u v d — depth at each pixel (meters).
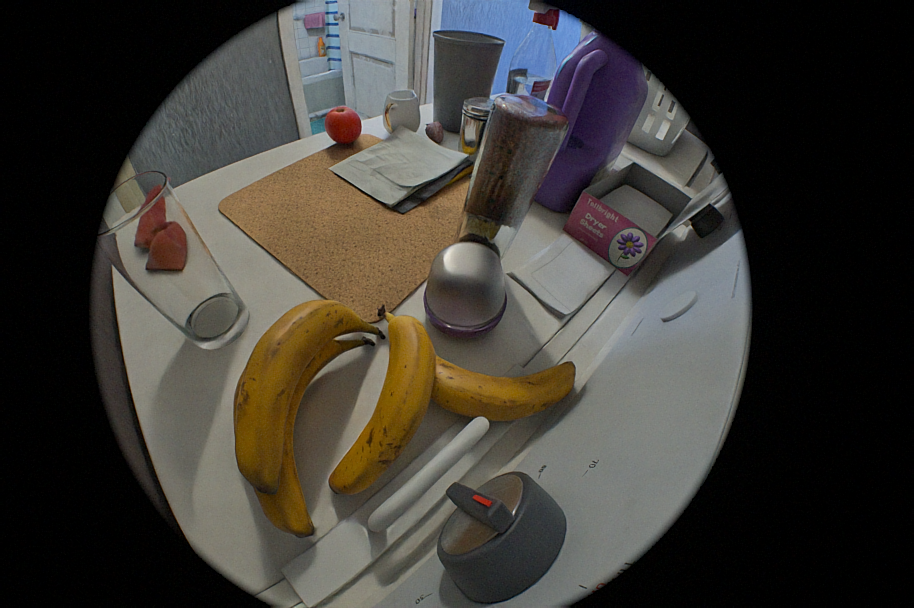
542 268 0.331
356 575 0.165
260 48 0.956
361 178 0.410
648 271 0.349
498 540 0.100
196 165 1.105
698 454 0.088
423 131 0.535
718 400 0.100
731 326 0.130
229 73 0.949
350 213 0.372
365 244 0.340
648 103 0.498
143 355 0.246
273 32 0.938
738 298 0.142
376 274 0.314
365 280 0.308
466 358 0.266
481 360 0.266
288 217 0.362
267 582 0.159
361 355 0.262
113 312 0.339
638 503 0.093
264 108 1.143
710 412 0.100
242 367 0.248
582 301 0.307
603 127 0.321
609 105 0.300
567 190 0.369
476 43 0.402
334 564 0.167
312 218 0.363
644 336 0.220
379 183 0.403
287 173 0.423
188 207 0.377
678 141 0.665
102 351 0.264
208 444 0.209
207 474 0.196
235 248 0.332
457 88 0.469
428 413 0.235
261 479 0.144
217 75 0.922
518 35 1.728
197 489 0.189
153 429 0.209
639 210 0.375
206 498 0.186
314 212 0.370
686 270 0.262
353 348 0.251
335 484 0.185
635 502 0.095
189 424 0.216
